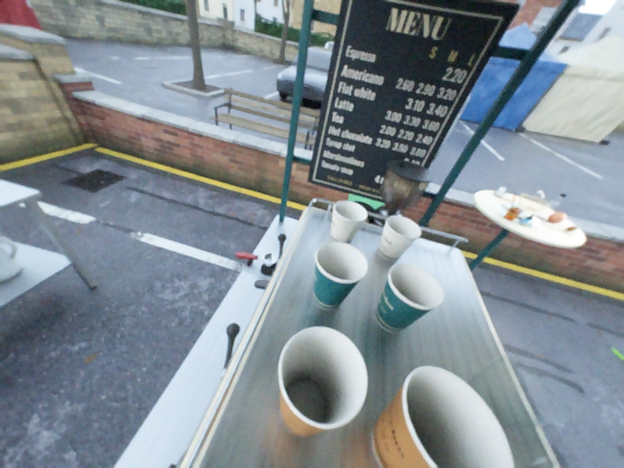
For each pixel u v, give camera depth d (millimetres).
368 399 341
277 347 374
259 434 293
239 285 1026
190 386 725
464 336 449
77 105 3109
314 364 314
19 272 1536
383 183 1149
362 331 420
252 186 3242
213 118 3908
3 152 2745
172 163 3330
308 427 225
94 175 2933
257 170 3073
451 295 524
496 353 435
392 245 536
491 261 2916
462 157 977
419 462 215
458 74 849
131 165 3222
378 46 852
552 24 730
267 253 1095
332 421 260
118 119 3115
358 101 966
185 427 657
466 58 821
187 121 3041
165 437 639
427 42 819
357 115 998
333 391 302
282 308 428
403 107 942
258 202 3084
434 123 951
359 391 239
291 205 3100
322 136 1084
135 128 3134
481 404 242
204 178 3234
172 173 3205
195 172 3329
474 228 2849
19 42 2703
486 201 1895
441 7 769
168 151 3225
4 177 2619
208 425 263
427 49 829
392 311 390
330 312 439
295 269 504
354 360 261
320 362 308
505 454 217
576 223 2664
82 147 3278
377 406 337
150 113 3014
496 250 2957
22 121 2811
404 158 1057
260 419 304
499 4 744
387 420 265
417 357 401
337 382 294
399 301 366
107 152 3298
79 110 3141
